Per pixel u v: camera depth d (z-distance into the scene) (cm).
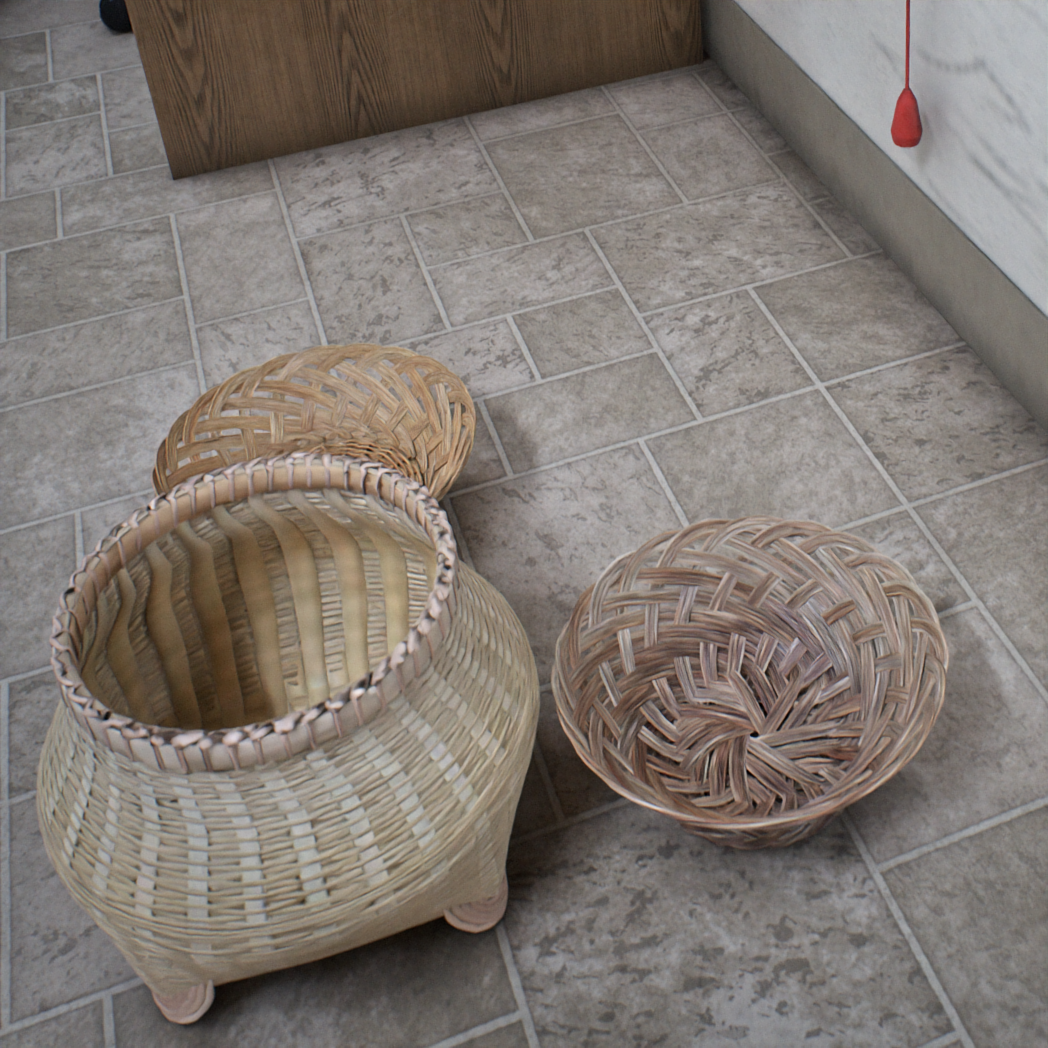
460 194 153.7
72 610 80.6
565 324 134.7
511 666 86.3
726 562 100.7
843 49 141.3
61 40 187.5
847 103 143.3
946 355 129.0
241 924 75.3
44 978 85.3
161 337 135.4
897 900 87.3
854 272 139.7
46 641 106.1
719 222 147.6
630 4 168.9
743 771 92.5
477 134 163.9
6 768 97.3
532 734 85.7
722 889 88.3
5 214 153.8
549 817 92.8
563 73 169.6
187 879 75.3
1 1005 84.1
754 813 89.2
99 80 178.0
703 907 87.4
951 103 123.3
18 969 85.8
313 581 98.8
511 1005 83.0
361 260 144.4
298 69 157.8
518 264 142.8
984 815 91.8
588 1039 81.3
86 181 158.7
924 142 129.7
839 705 96.0
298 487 90.4
